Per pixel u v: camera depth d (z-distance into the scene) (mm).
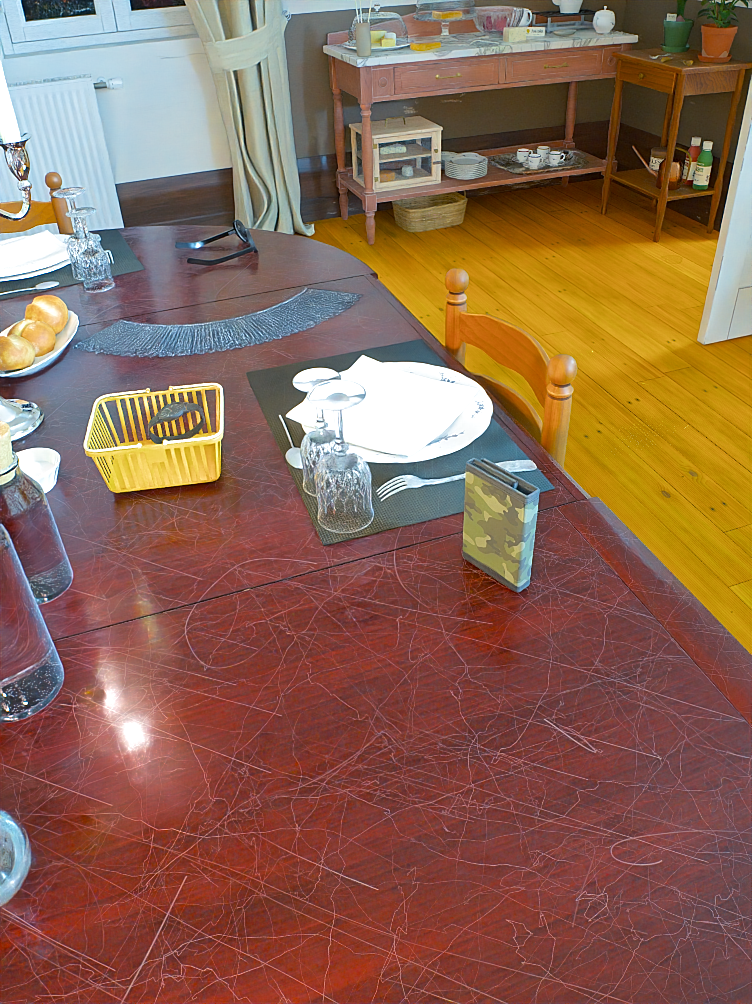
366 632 825
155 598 876
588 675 769
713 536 2080
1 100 974
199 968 568
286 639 821
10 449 790
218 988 556
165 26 3561
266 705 755
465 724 730
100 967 570
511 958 566
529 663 784
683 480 2278
